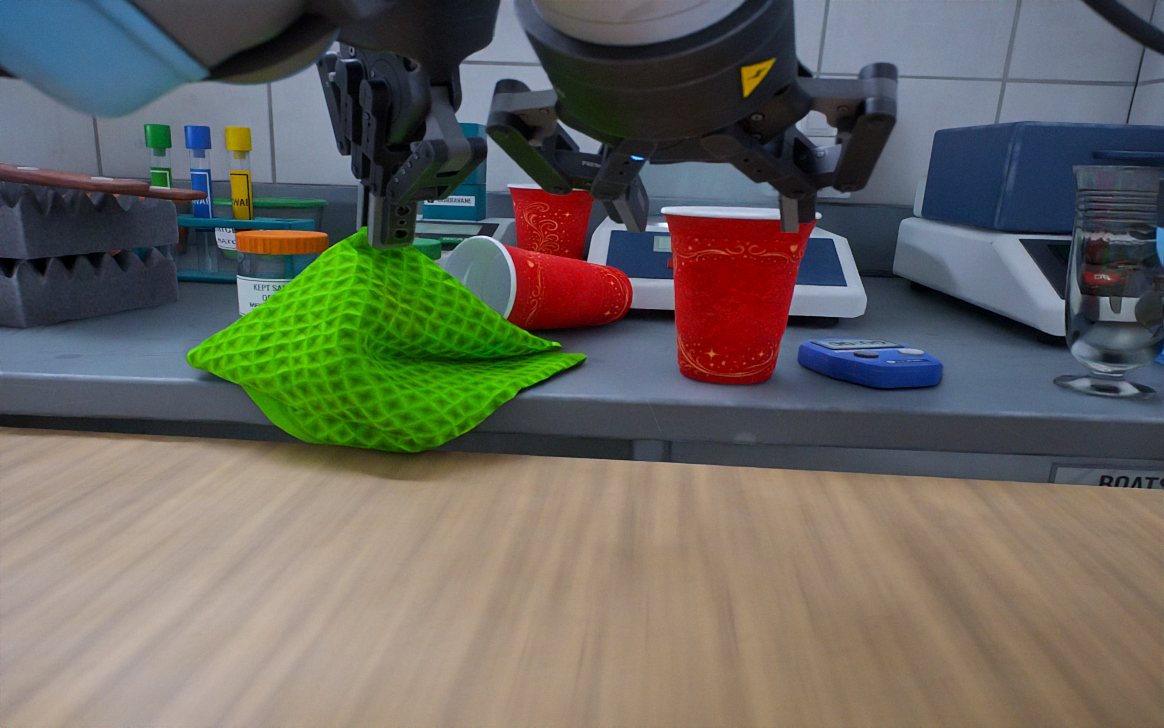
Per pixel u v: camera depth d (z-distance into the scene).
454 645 0.266
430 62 0.356
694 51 0.232
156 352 0.503
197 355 0.439
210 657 0.255
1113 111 1.012
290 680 0.246
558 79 0.261
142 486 0.382
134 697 0.236
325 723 0.228
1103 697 0.251
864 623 0.288
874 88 0.290
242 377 0.424
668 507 0.379
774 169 0.321
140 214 0.638
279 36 0.175
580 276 0.583
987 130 0.710
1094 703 0.248
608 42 0.236
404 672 0.251
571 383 0.466
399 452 0.429
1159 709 0.246
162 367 0.469
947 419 0.440
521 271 0.544
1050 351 0.597
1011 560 0.339
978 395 0.471
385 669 0.252
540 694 0.243
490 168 1.051
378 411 0.406
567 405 0.443
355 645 0.264
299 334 0.421
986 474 0.497
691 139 0.316
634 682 0.250
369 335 0.423
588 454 1.106
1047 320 0.602
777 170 0.321
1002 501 0.400
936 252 0.792
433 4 0.338
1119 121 1.015
